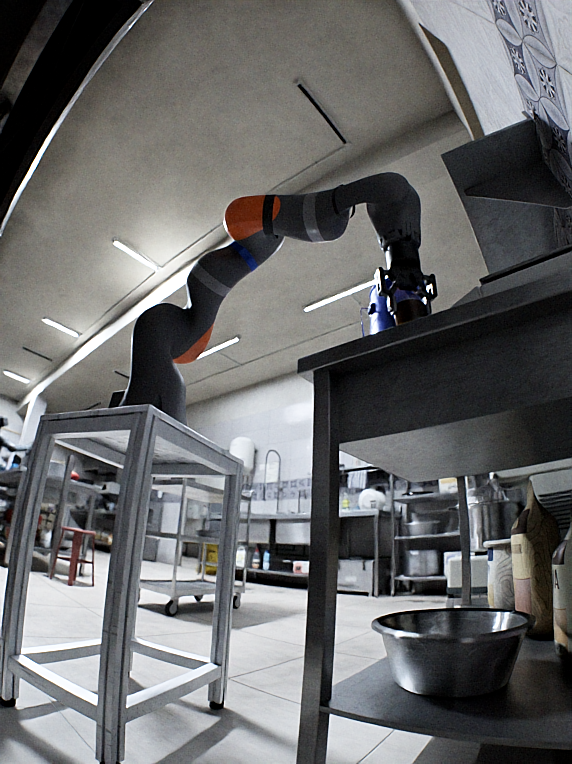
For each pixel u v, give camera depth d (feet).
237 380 21.180
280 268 12.597
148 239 11.496
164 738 1.906
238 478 3.456
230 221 2.986
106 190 9.567
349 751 1.845
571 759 1.202
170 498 22.822
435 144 6.752
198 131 7.912
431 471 3.000
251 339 17.059
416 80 6.181
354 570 11.443
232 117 7.545
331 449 2.238
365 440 2.239
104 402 25.983
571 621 1.595
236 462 3.485
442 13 2.640
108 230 11.077
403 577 10.682
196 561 27.340
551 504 4.627
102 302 14.818
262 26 5.451
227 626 2.878
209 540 7.554
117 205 10.120
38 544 9.723
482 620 2.178
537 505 2.694
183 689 2.156
